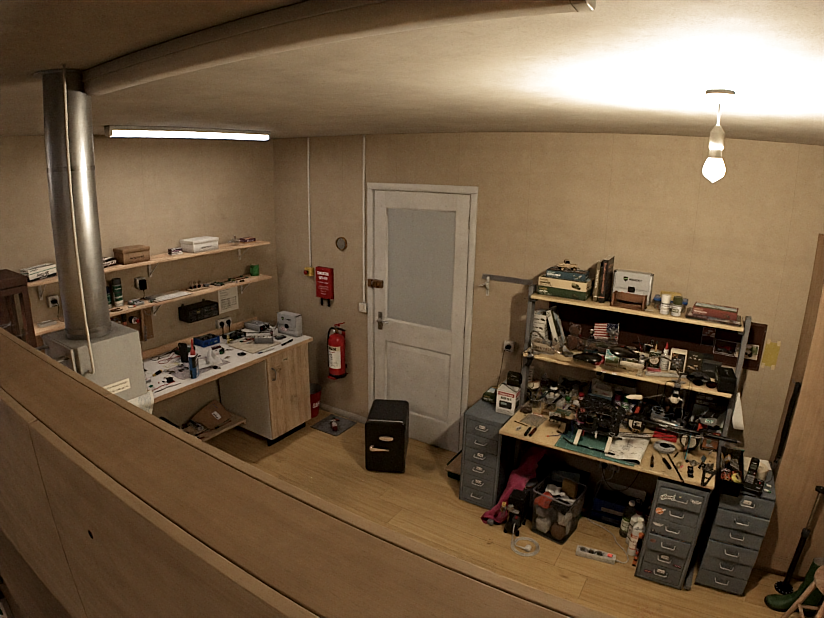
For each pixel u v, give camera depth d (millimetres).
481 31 903
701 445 2768
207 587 313
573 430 3023
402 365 4257
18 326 2799
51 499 475
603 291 2966
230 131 3266
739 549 2478
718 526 2532
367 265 4204
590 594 2665
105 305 1305
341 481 3743
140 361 1369
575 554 2982
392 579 301
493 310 3703
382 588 294
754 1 597
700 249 2883
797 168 2503
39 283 2766
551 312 3245
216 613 317
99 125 2530
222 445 4164
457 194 3660
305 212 4463
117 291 3357
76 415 484
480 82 1467
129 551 377
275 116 2504
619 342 3255
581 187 3186
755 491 2401
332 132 3718
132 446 436
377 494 3600
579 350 3209
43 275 2847
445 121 2749
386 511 3412
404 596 288
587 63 1124
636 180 2997
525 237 3458
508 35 923
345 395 4674
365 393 4537
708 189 2788
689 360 2838
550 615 272
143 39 896
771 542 2618
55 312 3094
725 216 2769
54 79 1088
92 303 1261
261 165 4432
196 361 3398
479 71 1297
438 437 4214
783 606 2385
